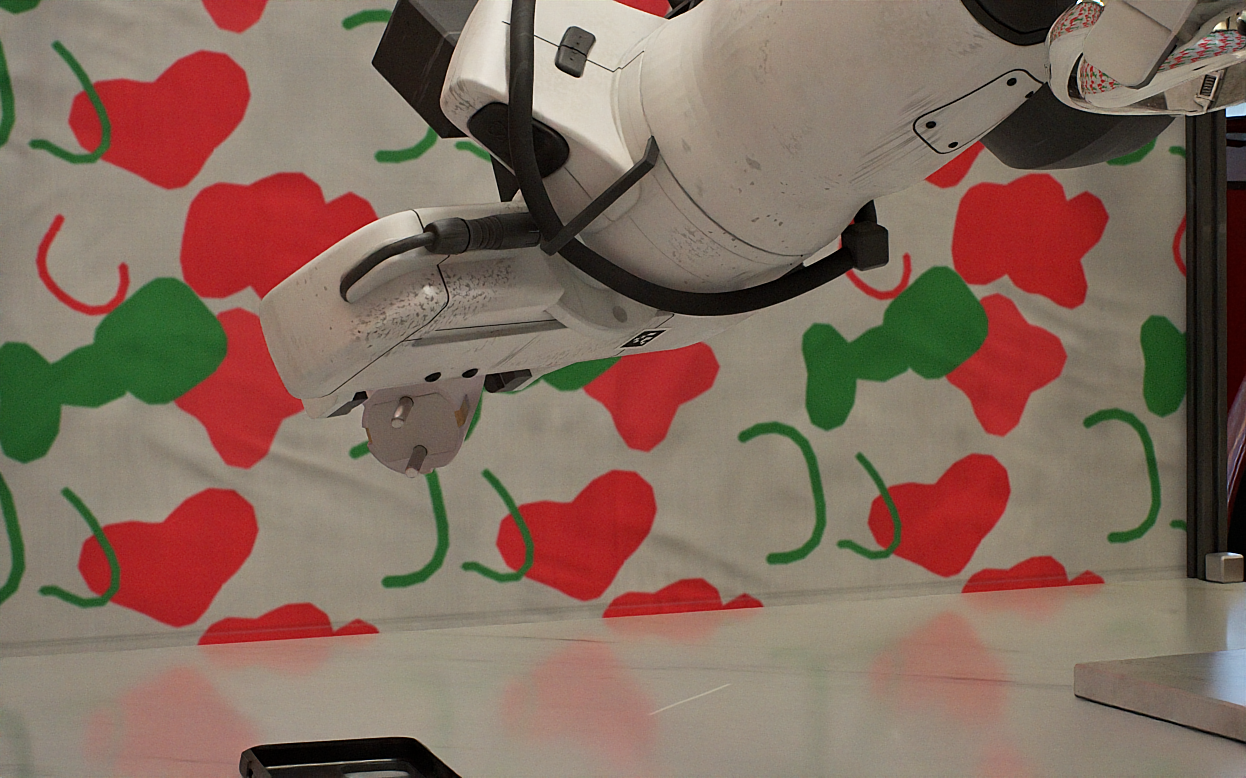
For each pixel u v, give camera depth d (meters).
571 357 0.953
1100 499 1.731
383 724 1.240
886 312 1.664
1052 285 1.710
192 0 1.488
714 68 0.801
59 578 1.471
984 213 1.689
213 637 1.506
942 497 1.685
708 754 1.156
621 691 1.327
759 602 1.638
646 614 1.609
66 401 1.469
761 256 0.831
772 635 1.516
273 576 1.519
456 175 1.552
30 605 1.466
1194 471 1.750
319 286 0.851
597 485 1.594
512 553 1.574
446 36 0.894
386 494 1.543
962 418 1.688
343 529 1.534
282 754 1.118
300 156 1.515
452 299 0.839
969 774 1.103
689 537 1.618
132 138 1.478
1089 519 1.728
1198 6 0.687
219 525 1.505
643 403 1.603
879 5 0.754
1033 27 0.755
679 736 1.200
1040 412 1.710
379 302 0.838
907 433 1.674
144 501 1.488
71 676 1.394
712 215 0.817
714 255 0.830
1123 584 1.727
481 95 0.820
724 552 1.628
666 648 1.471
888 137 0.779
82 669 1.418
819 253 1.645
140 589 1.489
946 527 1.687
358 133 1.528
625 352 0.976
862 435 1.661
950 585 1.690
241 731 1.226
